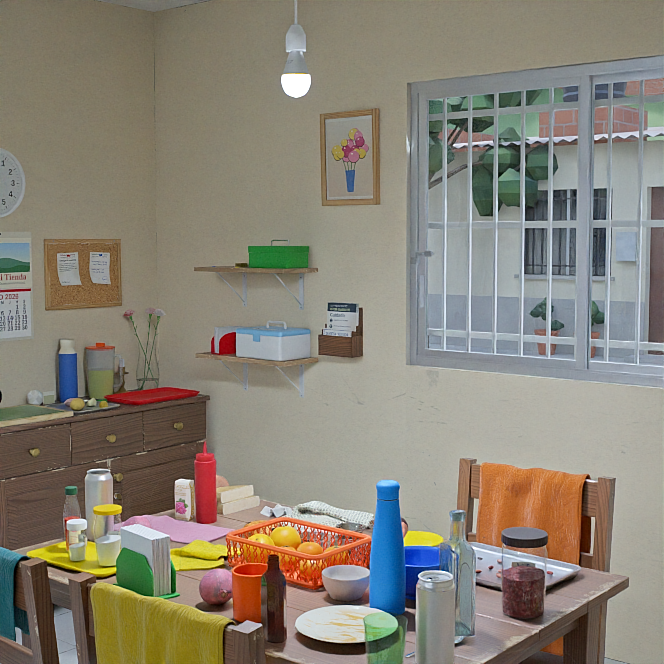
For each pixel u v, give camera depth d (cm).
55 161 440.2
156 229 484.7
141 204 477.0
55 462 401.5
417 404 397.9
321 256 422.9
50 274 440.1
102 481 253.1
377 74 399.1
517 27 360.0
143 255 479.6
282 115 431.0
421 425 397.4
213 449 470.6
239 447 460.1
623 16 335.5
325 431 427.9
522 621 201.1
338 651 186.9
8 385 428.7
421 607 177.5
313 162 422.2
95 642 178.4
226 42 448.4
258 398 450.7
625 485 346.4
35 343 437.7
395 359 403.0
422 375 395.5
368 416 413.3
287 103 428.8
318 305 425.7
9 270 425.4
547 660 254.0
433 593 176.2
